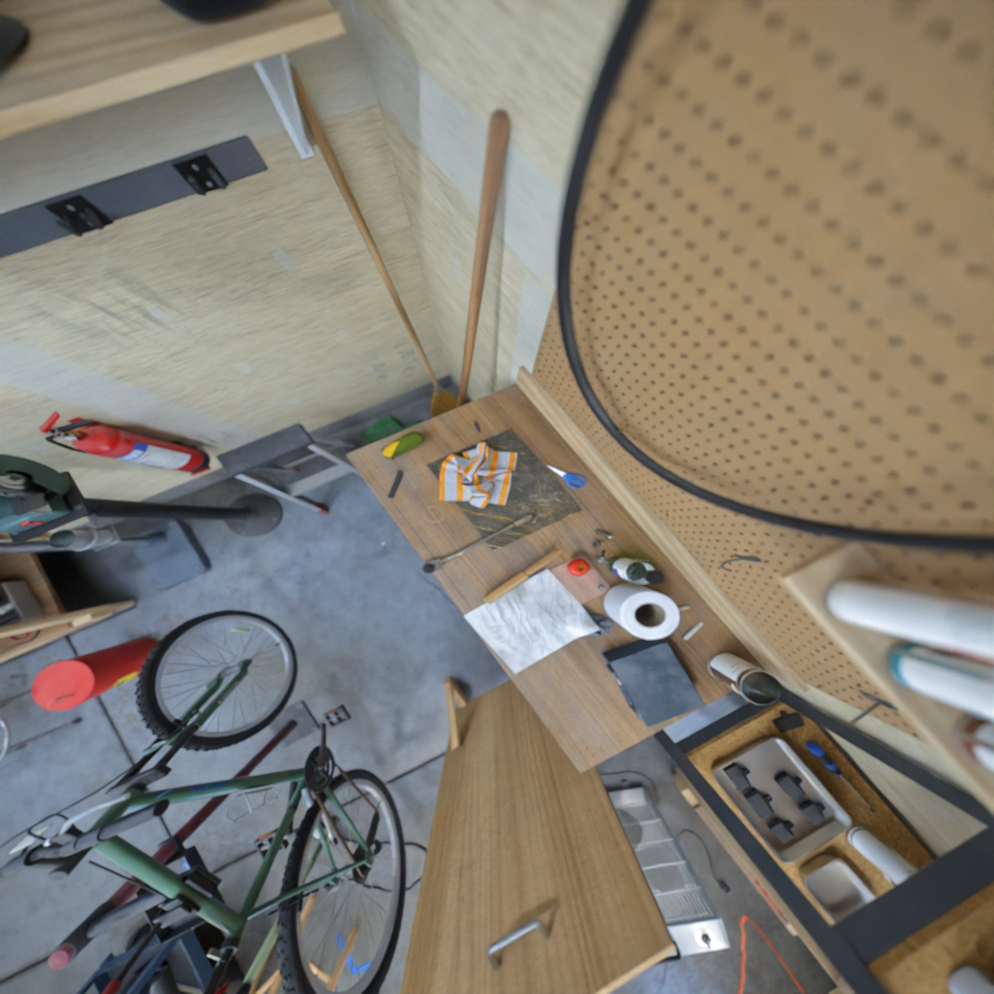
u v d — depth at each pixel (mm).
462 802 982
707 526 610
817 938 440
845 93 190
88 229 621
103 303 756
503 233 577
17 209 564
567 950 561
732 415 402
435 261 915
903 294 222
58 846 595
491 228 548
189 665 1620
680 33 229
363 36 543
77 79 368
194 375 1058
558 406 853
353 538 1745
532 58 343
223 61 390
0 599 1389
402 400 1826
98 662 1380
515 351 862
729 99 230
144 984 1147
